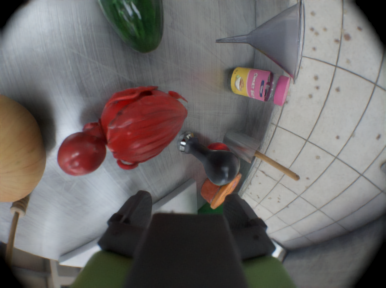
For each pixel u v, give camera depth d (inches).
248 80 6.40
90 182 4.50
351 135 4.25
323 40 3.30
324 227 7.66
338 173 5.98
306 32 4.02
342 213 5.40
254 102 11.34
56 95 2.26
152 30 2.25
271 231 17.99
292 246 13.61
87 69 2.66
